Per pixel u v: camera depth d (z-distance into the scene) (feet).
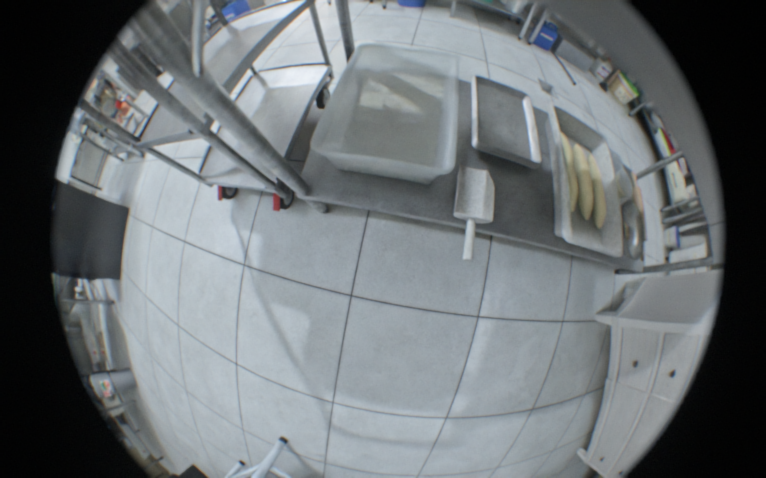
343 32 1.441
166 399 1.896
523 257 2.381
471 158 1.801
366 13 3.245
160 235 2.461
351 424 2.070
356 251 2.408
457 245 2.411
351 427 2.061
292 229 2.450
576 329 2.203
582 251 1.664
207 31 2.762
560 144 1.508
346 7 1.136
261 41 0.898
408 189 1.756
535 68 2.967
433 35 3.041
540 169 1.793
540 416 1.983
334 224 2.455
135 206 2.581
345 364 2.214
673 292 0.849
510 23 3.353
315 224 2.456
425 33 3.052
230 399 2.065
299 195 1.761
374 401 2.134
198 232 2.458
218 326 2.256
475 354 2.215
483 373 2.170
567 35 2.606
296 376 2.178
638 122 3.014
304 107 1.937
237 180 1.864
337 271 2.377
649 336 0.957
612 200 1.524
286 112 1.979
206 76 0.437
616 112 2.945
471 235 1.547
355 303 2.324
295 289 2.346
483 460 1.879
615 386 1.350
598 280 2.302
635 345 1.193
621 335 1.521
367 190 1.757
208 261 2.393
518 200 1.742
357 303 2.324
